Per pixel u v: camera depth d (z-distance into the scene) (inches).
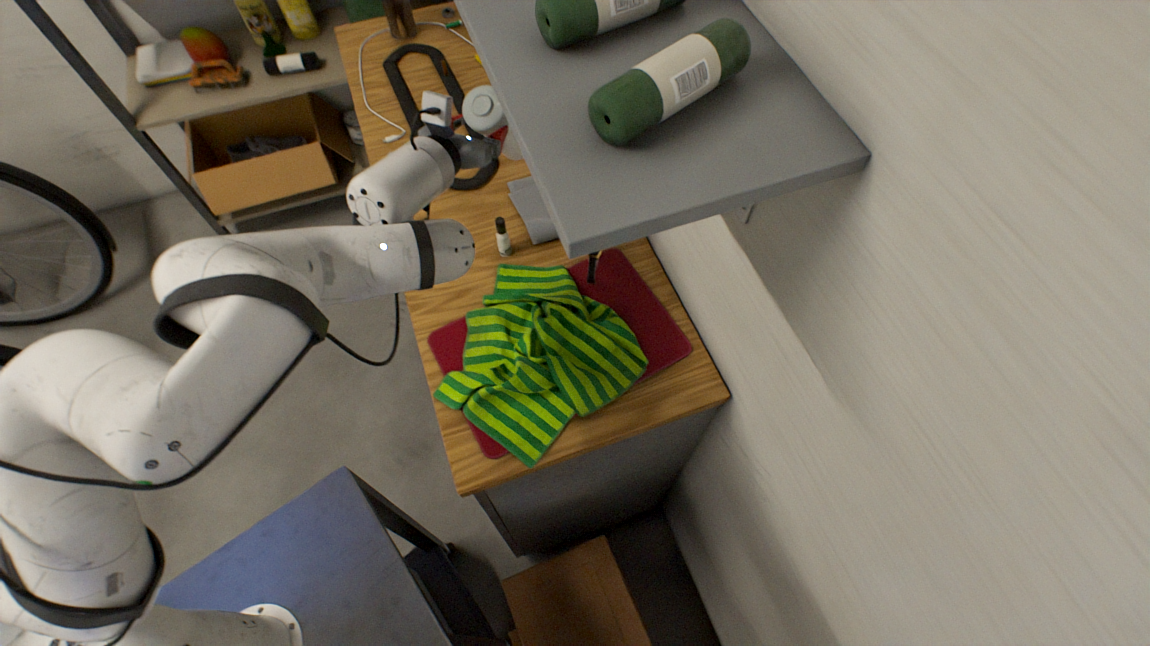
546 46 22.31
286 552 34.20
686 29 22.79
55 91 74.61
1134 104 12.14
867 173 20.06
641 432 36.90
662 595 63.78
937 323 19.14
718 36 19.56
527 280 41.45
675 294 40.99
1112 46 12.20
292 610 32.69
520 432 35.83
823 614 34.64
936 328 19.24
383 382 76.31
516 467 35.00
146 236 88.21
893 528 25.09
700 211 18.73
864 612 29.81
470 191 45.72
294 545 34.38
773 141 19.79
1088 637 17.30
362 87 51.52
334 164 86.06
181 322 19.25
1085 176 13.47
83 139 80.85
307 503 35.57
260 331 17.93
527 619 50.01
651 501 63.02
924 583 24.19
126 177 87.73
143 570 20.13
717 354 37.87
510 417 36.31
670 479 56.12
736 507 43.52
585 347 38.39
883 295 21.18
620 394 37.04
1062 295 14.85
